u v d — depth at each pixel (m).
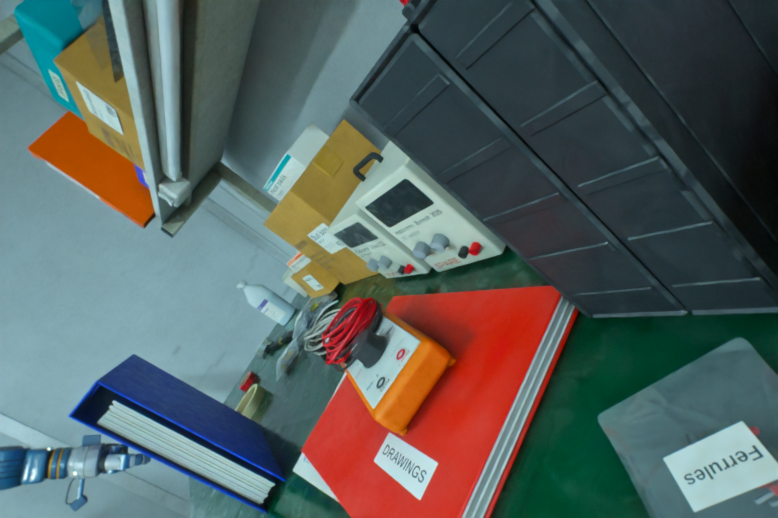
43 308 1.615
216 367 1.860
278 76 0.908
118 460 0.823
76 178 1.082
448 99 0.209
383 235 0.596
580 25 0.156
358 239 0.660
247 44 0.817
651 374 0.260
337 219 0.691
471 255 0.515
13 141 1.639
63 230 1.674
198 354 1.834
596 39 0.160
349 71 0.788
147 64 0.524
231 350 1.896
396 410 0.367
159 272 1.807
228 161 1.438
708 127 0.190
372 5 0.645
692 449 0.193
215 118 0.975
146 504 1.683
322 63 0.806
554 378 0.319
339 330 0.513
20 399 1.552
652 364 0.263
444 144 0.237
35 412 1.566
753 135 0.209
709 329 0.248
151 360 1.753
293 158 0.771
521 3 0.153
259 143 1.213
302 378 0.825
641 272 0.244
